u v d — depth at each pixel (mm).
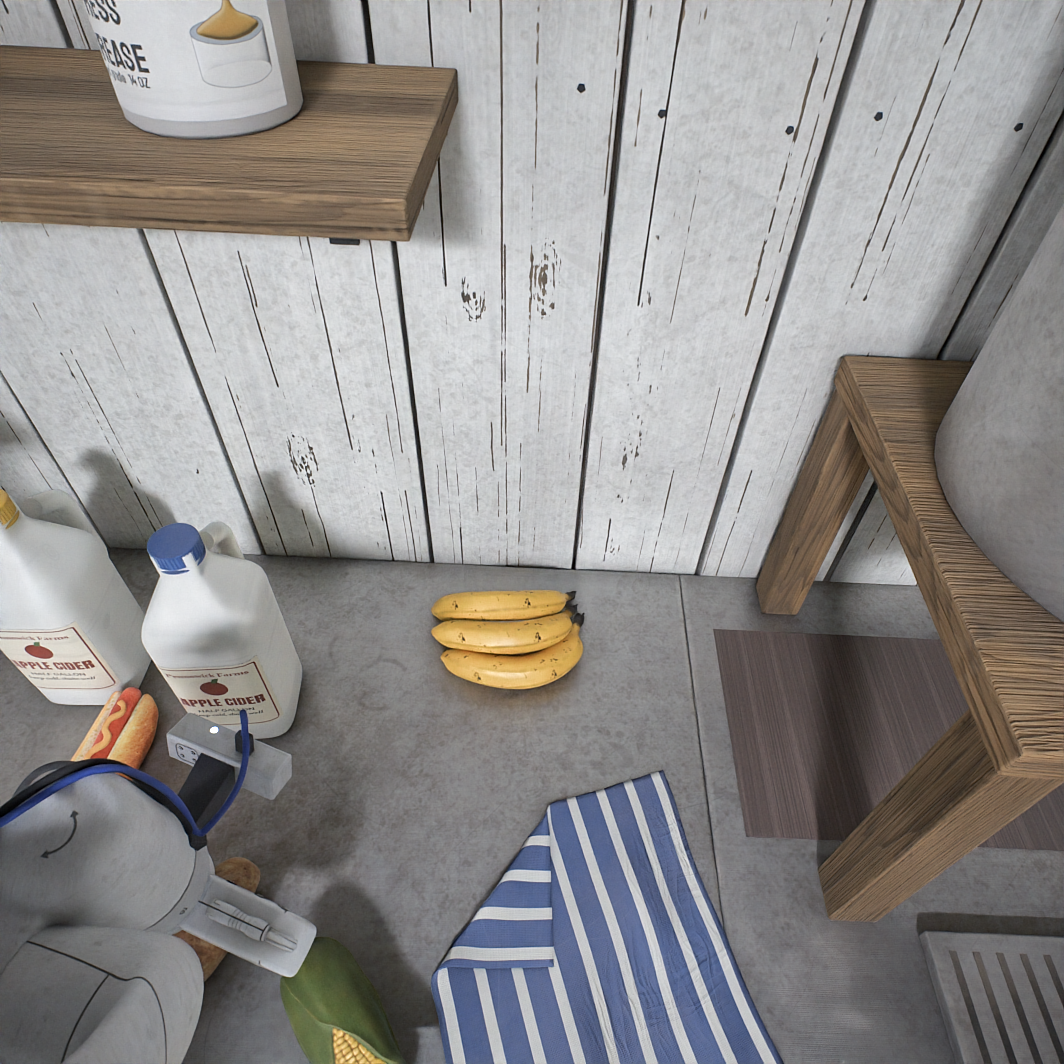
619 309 632
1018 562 454
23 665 679
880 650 822
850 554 854
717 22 476
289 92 405
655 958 598
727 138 528
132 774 410
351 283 621
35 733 717
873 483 785
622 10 471
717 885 644
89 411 730
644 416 718
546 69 497
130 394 712
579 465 765
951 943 604
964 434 497
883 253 585
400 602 844
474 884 636
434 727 737
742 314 632
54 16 483
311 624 818
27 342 672
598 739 735
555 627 768
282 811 674
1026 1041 559
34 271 619
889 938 619
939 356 665
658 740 737
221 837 655
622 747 730
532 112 517
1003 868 663
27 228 591
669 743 735
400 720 741
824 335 642
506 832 668
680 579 885
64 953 346
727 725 752
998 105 504
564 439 740
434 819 674
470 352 666
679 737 740
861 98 504
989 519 470
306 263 608
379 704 753
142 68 364
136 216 357
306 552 886
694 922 621
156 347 671
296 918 501
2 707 734
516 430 733
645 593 867
